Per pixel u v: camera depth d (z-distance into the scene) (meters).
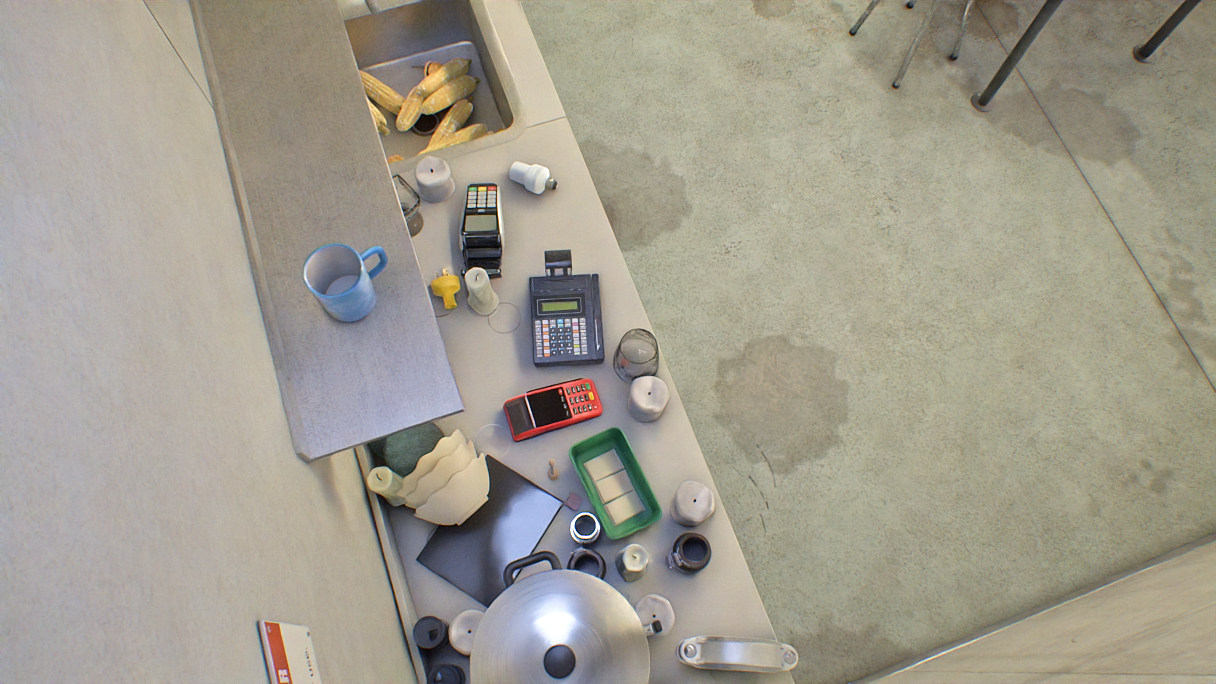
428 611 1.524
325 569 1.068
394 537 1.556
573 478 1.613
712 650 1.393
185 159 1.034
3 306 0.511
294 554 0.955
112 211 0.739
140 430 0.651
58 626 0.461
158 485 0.652
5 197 0.556
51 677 0.439
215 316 0.949
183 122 1.080
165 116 1.005
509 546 1.557
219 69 1.360
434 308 1.724
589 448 1.624
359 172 1.301
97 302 0.648
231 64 1.363
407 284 1.240
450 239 1.778
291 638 0.827
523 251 1.773
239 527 0.803
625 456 1.621
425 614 1.522
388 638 1.308
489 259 1.736
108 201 0.737
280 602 0.851
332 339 1.208
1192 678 1.148
